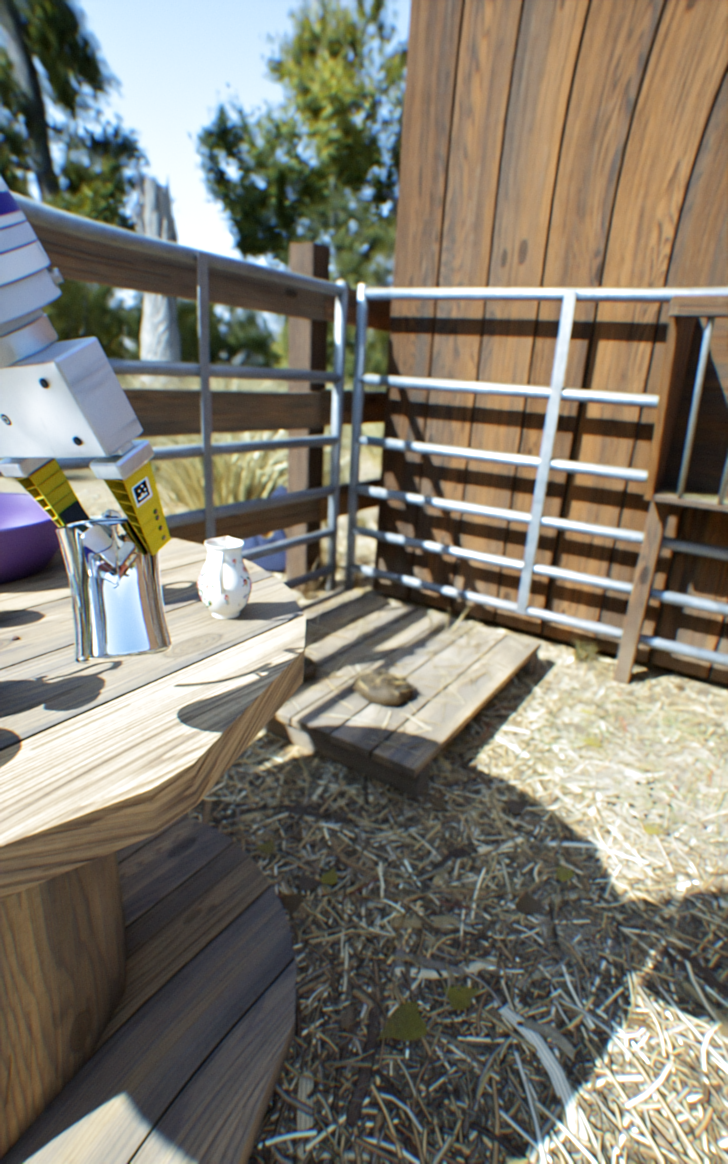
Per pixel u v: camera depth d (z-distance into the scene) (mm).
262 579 887
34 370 367
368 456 7232
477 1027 920
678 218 1767
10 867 386
